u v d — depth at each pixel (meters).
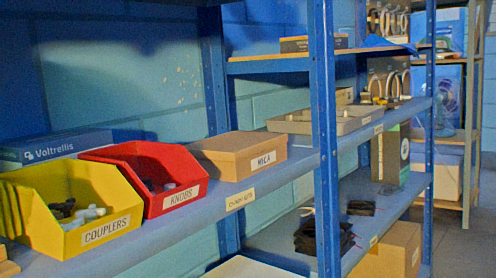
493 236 2.260
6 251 0.435
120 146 0.674
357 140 1.006
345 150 0.952
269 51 1.248
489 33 3.276
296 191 1.427
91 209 0.535
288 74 1.342
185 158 0.628
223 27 1.073
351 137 0.975
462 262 2.016
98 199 0.565
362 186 1.553
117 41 0.821
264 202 1.274
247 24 1.156
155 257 0.932
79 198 0.594
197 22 0.998
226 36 1.084
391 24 1.979
